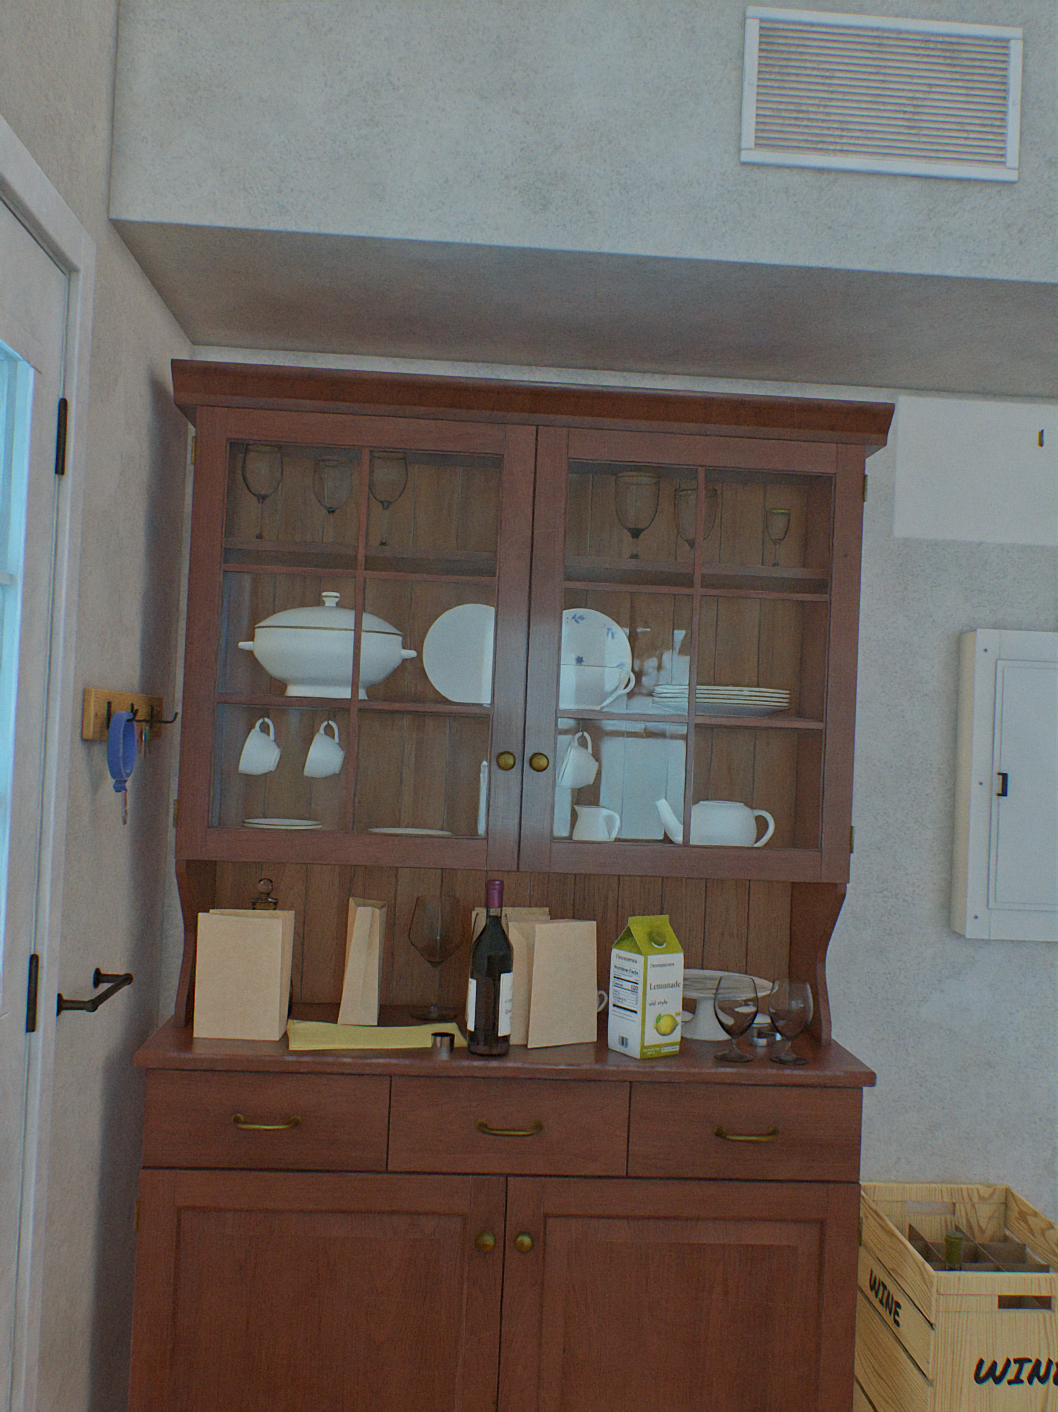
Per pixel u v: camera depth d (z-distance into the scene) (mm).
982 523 2770
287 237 2054
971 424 2773
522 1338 2236
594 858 2356
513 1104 2243
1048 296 2169
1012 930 2656
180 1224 2210
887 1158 2729
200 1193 2205
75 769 1971
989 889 2650
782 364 2620
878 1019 2734
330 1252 2218
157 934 2588
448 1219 2239
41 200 1649
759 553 2719
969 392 2763
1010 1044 2751
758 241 2076
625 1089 2256
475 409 2366
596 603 2694
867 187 2090
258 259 2157
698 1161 2262
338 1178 2221
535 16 2060
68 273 1828
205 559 2321
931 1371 2205
